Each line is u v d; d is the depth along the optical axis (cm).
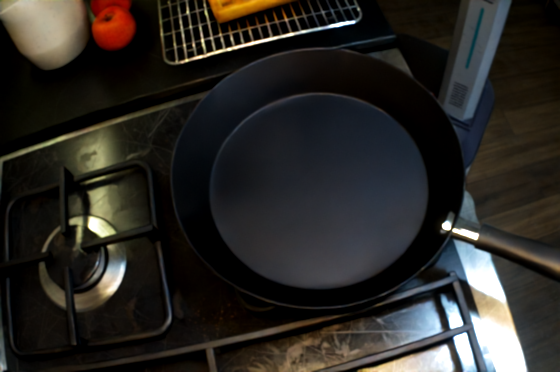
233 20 66.5
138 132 61.0
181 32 66.4
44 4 55.3
